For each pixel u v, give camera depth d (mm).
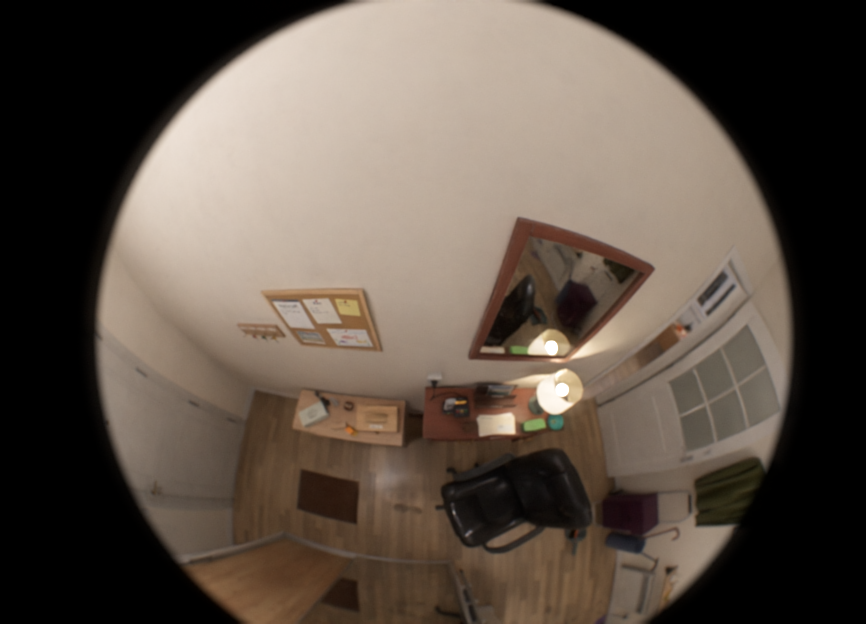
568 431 1801
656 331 692
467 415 1078
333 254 450
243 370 1224
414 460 1583
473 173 303
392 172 299
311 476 1340
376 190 327
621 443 1442
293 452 1435
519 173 294
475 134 238
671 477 787
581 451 1669
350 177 296
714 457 413
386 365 981
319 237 403
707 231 232
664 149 140
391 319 678
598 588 650
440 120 218
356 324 684
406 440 1679
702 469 512
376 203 351
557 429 1035
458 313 652
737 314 406
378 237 421
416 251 459
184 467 534
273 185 267
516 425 1078
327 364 999
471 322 690
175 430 564
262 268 451
